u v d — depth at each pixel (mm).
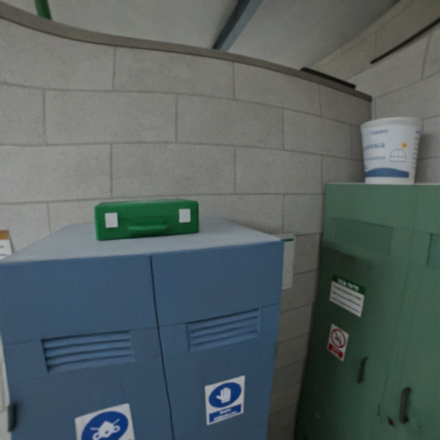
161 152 878
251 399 569
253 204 1046
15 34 648
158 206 569
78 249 439
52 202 753
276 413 1329
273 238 547
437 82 944
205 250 463
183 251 452
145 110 832
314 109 1106
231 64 923
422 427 700
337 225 1069
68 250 429
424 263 667
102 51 737
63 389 390
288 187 1102
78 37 697
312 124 1111
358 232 953
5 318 341
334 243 1089
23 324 352
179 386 483
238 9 1102
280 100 1030
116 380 427
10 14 636
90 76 737
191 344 489
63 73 703
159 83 833
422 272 674
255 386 566
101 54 738
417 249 689
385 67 1146
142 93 817
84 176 786
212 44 1461
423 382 680
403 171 878
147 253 435
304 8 1096
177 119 880
